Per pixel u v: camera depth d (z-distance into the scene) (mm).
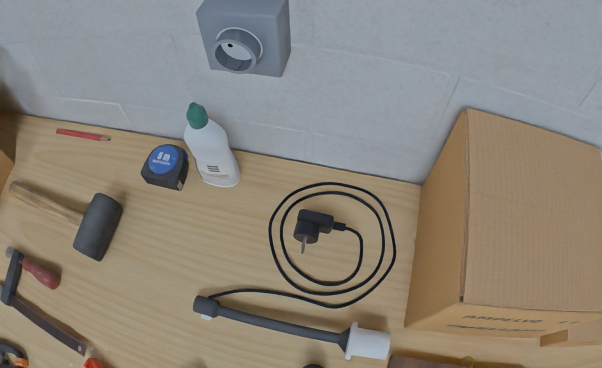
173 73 473
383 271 511
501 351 442
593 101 325
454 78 378
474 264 303
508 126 378
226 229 542
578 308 273
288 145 576
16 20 397
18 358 396
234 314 459
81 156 609
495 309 290
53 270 499
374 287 495
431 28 326
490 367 431
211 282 503
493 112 403
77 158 607
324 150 567
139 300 486
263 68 370
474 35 317
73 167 597
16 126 656
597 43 259
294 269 510
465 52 339
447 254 358
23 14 385
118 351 445
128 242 530
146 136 626
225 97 501
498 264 302
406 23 330
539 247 308
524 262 301
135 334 460
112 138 626
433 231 437
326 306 483
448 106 418
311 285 502
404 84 406
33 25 408
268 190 573
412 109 439
